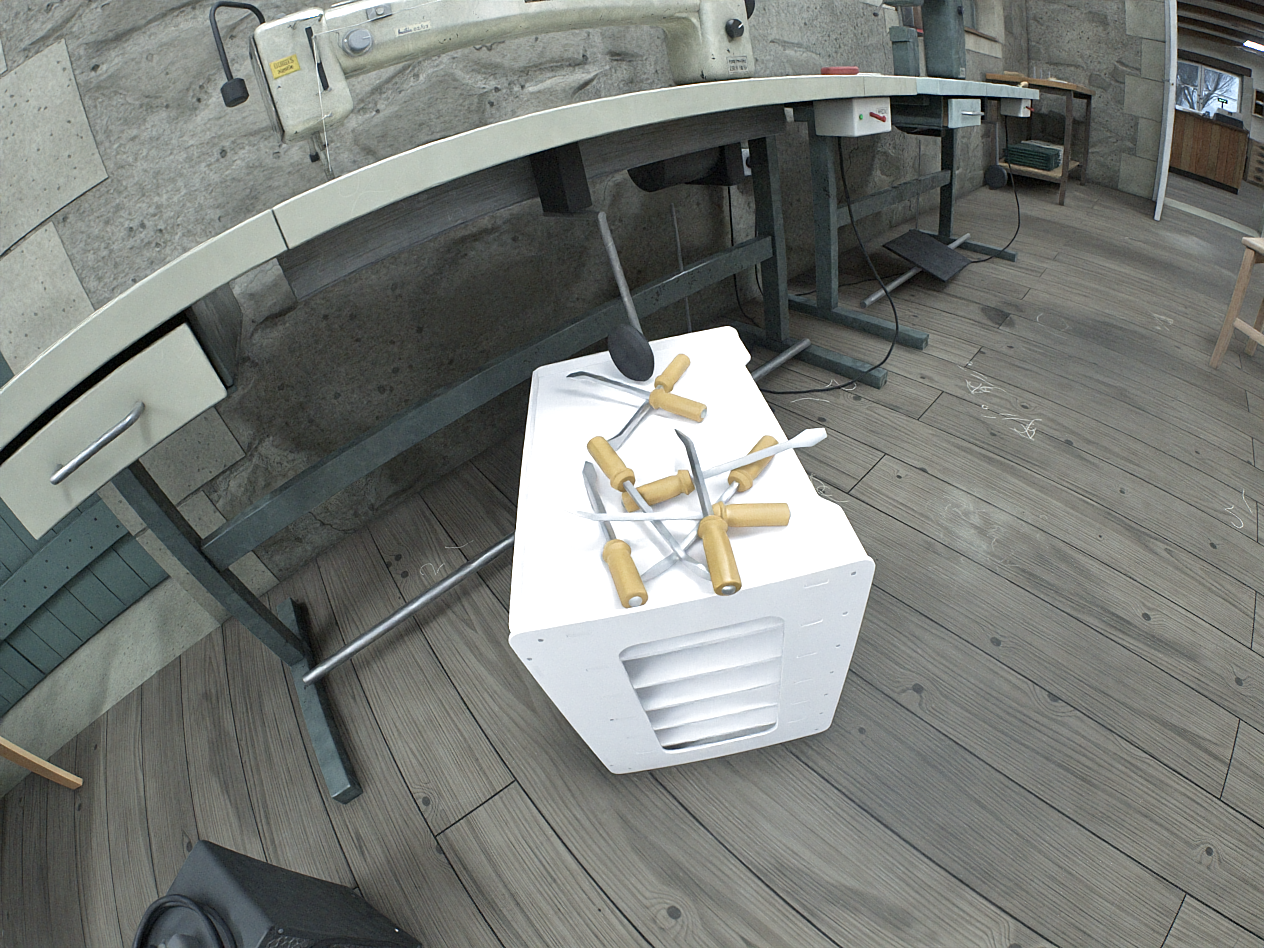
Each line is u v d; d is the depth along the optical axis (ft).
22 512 0.801
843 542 1.419
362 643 2.716
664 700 1.777
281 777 2.293
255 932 0.925
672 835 1.924
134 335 0.919
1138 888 1.094
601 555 1.559
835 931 1.460
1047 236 6.572
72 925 1.208
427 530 3.761
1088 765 1.618
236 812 2.100
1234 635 1.689
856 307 5.294
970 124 3.303
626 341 2.170
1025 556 2.581
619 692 1.616
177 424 1.096
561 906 1.727
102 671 3.027
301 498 2.502
